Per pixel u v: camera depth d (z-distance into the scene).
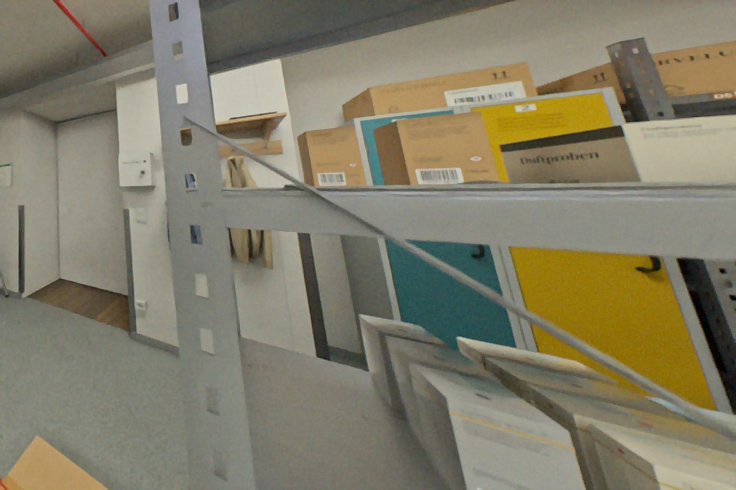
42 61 1.891
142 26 1.500
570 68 1.127
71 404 1.139
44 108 2.518
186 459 0.901
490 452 0.208
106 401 1.153
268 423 0.296
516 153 0.292
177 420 1.054
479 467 0.210
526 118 0.930
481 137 0.287
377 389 0.344
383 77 1.456
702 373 0.726
